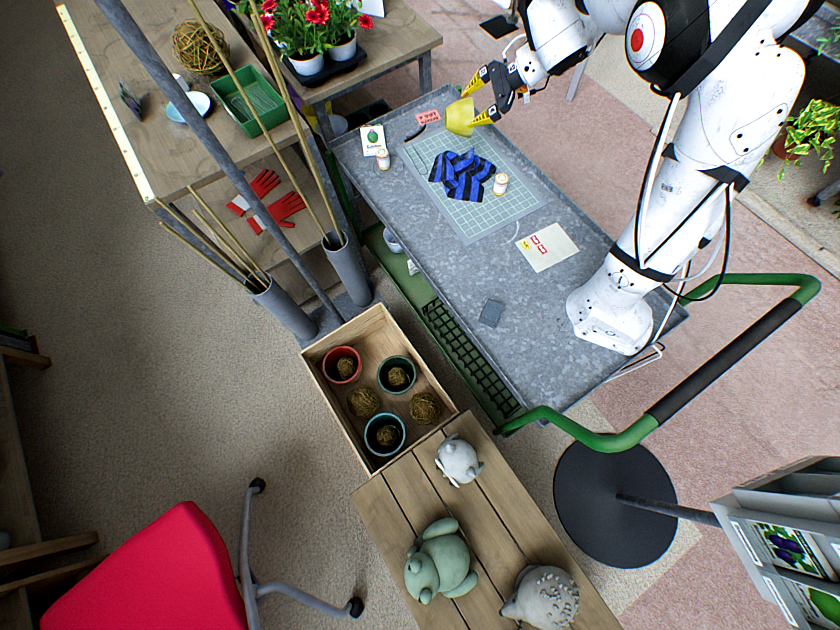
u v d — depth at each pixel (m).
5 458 1.272
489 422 1.490
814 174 1.931
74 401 1.564
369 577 1.298
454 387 1.548
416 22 1.221
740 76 0.401
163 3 1.195
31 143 2.158
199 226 1.899
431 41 1.182
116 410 1.545
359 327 1.502
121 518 1.388
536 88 2.234
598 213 1.870
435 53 2.382
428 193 1.117
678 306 0.933
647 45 0.419
